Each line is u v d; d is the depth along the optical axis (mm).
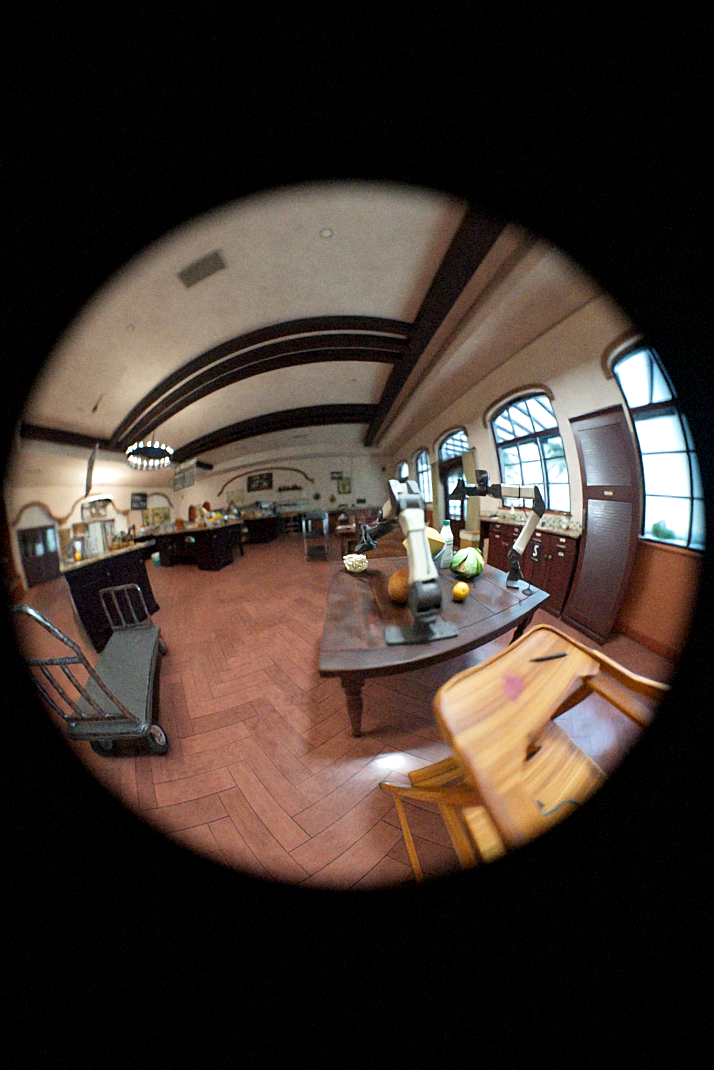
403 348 1781
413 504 527
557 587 898
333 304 910
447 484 4682
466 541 2887
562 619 713
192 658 819
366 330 1409
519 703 98
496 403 1768
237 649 1150
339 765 304
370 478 9268
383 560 1176
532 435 1364
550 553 1067
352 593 740
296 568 3505
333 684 939
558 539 945
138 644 393
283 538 7217
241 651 1140
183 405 1939
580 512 748
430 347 1738
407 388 3448
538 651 181
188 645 947
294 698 774
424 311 824
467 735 96
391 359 2157
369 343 1739
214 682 691
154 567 2780
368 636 459
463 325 861
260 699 697
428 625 396
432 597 407
